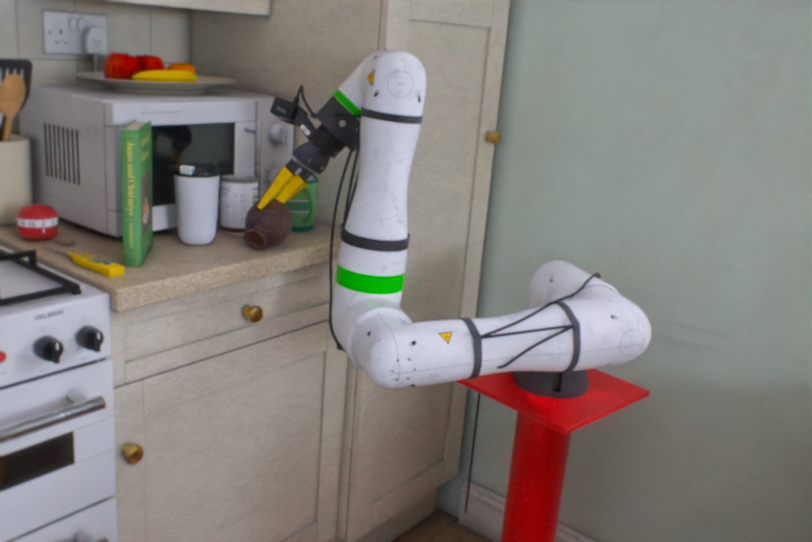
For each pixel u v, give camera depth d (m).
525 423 1.624
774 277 1.625
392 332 1.270
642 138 1.747
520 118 1.929
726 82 1.617
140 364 1.338
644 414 1.860
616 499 1.946
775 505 1.704
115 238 1.501
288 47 1.729
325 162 1.517
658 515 1.882
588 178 1.845
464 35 1.772
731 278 1.679
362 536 2.037
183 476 1.486
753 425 1.704
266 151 1.700
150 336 1.350
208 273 1.355
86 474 1.269
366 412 1.808
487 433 2.162
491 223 2.035
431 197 1.821
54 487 1.229
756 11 1.559
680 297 1.756
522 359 1.320
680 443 1.816
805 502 1.664
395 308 1.356
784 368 1.643
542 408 1.513
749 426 1.710
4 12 1.582
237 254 1.460
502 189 1.997
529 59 1.887
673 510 1.856
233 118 1.608
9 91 1.438
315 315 1.659
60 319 1.175
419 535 2.190
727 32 1.599
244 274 1.420
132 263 1.333
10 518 1.182
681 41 1.659
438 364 1.268
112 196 1.440
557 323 1.331
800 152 1.554
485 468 2.187
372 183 1.357
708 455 1.779
